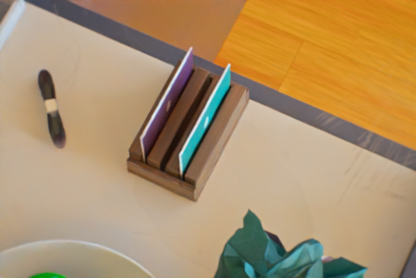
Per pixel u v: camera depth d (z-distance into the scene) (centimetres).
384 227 118.5
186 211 119.3
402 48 226.9
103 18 127.7
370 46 227.1
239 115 122.2
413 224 118.6
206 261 117.3
